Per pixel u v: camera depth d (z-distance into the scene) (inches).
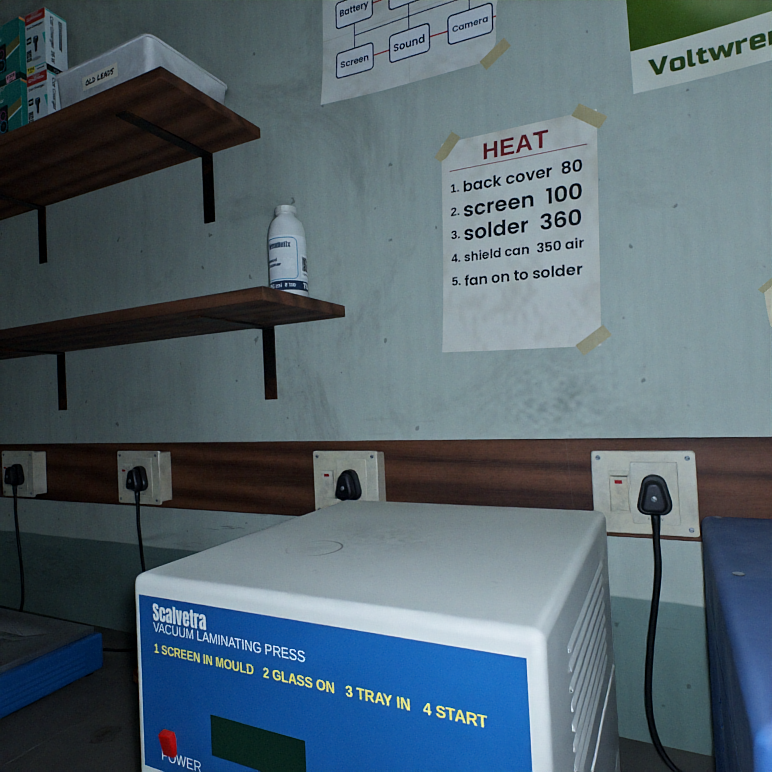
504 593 14.62
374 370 33.68
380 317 33.50
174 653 17.05
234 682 15.99
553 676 12.78
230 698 16.05
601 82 27.93
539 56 29.31
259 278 37.62
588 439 27.69
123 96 31.67
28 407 49.11
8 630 36.93
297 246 32.27
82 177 42.30
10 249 50.34
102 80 33.37
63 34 37.95
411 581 15.92
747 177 25.16
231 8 38.74
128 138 36.58
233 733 15.99
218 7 39.28
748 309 25.14
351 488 31.32
